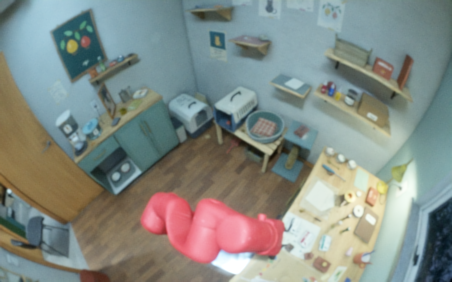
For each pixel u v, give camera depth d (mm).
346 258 575
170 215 382
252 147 2084
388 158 975
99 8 895
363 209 741
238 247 228
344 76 973
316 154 1648
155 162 2017
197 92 2384
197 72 2233
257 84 1663
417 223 336
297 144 1352
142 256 1249
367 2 494
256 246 252
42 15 458
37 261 396
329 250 637
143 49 1535
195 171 1914
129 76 1579
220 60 1792
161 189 1773
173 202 410
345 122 1185
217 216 285
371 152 1105
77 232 1313
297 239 718
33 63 626
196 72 2249
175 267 1197
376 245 553
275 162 1916
